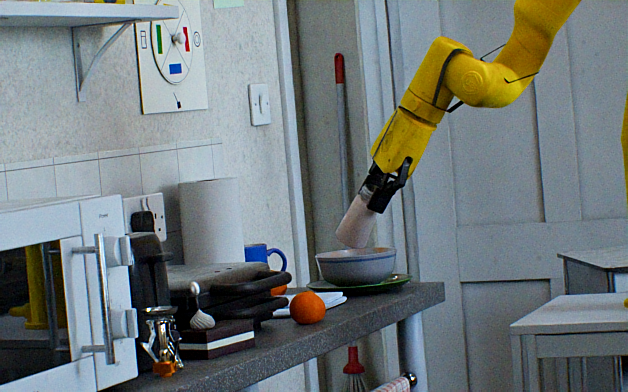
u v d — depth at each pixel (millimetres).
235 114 3592
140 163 3189
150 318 2488
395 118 3005
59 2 2674
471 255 4497
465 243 4501
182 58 3364
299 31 5780
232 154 3568
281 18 3797
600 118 4343
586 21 4337
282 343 2678
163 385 2359
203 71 3454
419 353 3322
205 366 2504
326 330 2807
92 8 2766
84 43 3042
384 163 2981
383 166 2980
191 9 3421
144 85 3225
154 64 3266
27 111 2859
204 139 3436
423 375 3327
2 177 2764
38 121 2889
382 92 4593
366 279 3241
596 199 4364
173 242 3290
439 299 3323
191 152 3381
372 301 3127
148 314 2416
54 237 2177
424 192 4535
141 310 2469
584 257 3915
